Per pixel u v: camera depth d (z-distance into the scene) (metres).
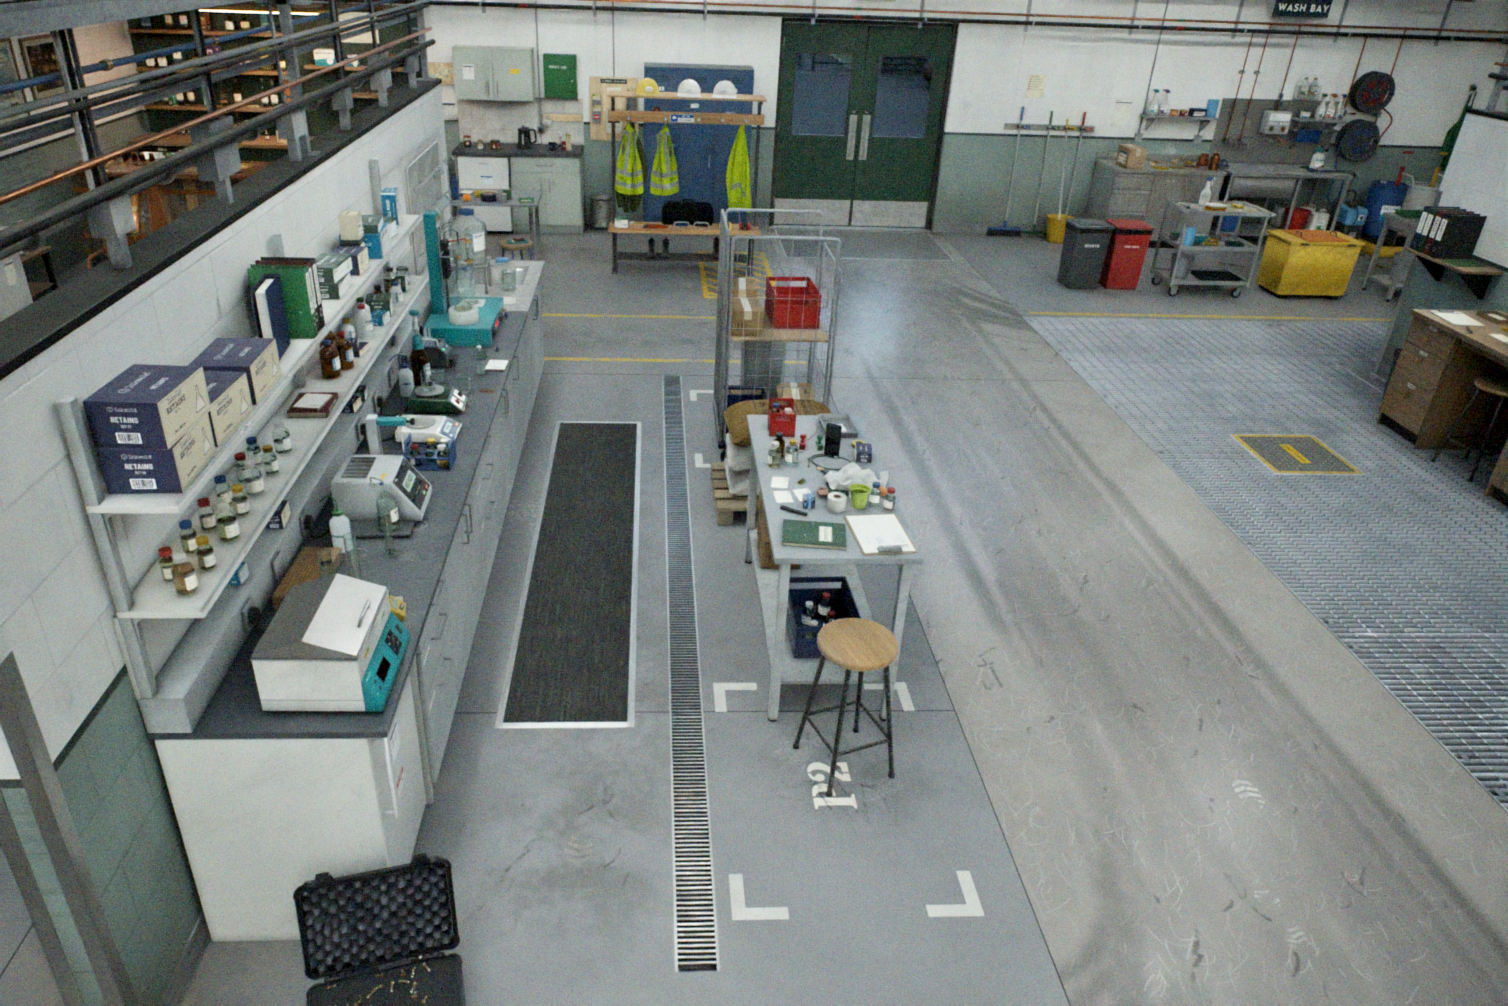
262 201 3.865
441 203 7.058
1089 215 12.315
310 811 3.186
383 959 3.233
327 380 4.292
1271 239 10.498
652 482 6.450
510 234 11.667
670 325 9.092
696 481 6.483
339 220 4.546
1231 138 12.080
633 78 11.452
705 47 11.354
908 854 3.872
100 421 2.625
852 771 4.251
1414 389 7.284
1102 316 9.746
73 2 2.869
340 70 5.053
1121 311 9.905
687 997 3.318
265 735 3.036
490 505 5.276
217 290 3.488
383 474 4.090
